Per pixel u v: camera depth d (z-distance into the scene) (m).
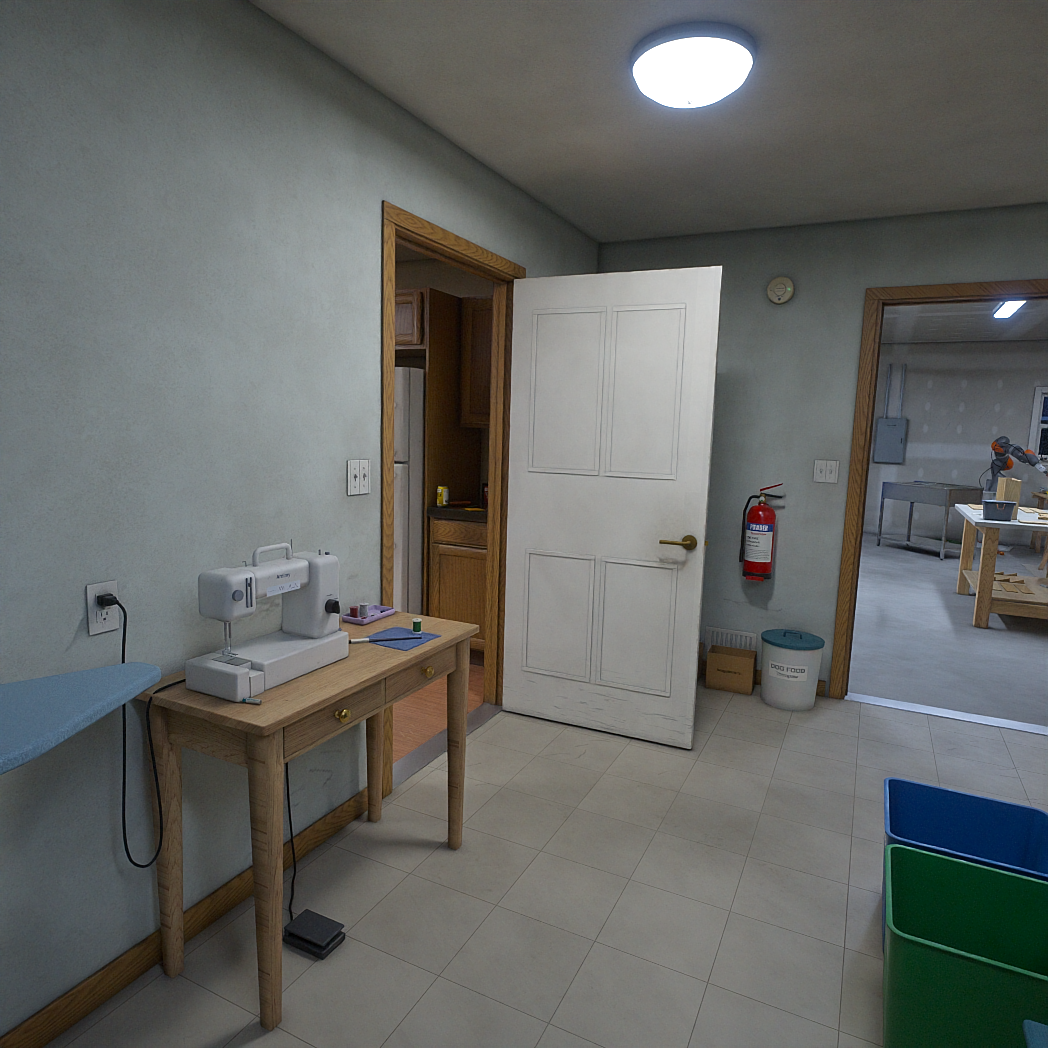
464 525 3.956
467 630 2.206
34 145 1.397
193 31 1.683
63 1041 1.576
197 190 1.729
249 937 1.909
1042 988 1.375
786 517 3.792
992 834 2.045
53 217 1.440
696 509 2.966
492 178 2.966
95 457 1.560
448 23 1.889
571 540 3.215
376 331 2.380
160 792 1.689
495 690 3.518
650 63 1.948
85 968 1.644
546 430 3.205
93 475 1.560
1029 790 2.842
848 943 1.953
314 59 2.030
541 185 3.132
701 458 2.935
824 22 1.833
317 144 2.068
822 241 3.573
